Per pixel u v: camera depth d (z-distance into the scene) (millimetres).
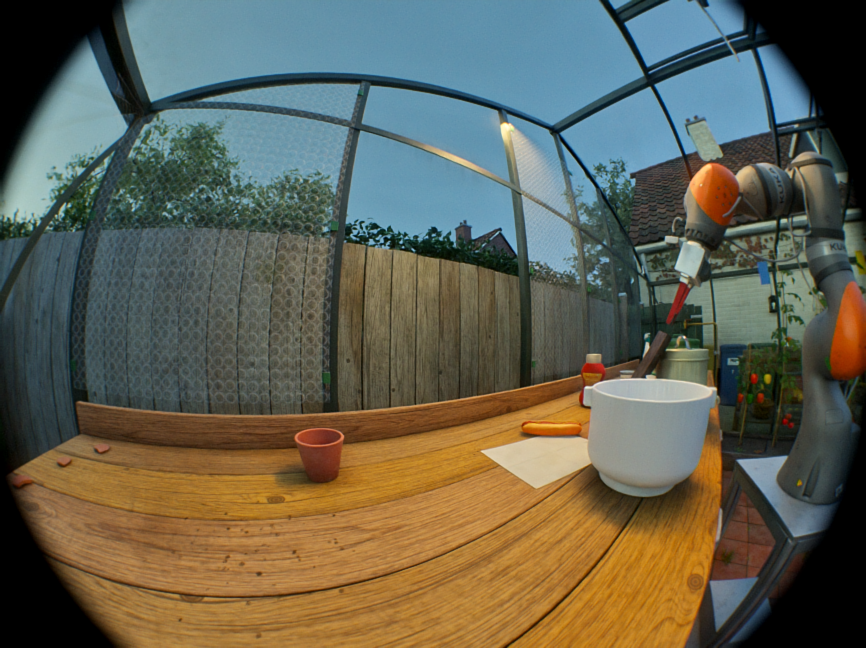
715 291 2603
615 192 14142
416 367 1354
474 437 549
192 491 212
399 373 1301
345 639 86
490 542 211
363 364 1209
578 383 974
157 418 293
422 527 243
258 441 400
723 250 2373
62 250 353
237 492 249
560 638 76
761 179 178
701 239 332
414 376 1344
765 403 1076
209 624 55
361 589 143
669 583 81
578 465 360
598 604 97
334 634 89
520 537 213
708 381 771
